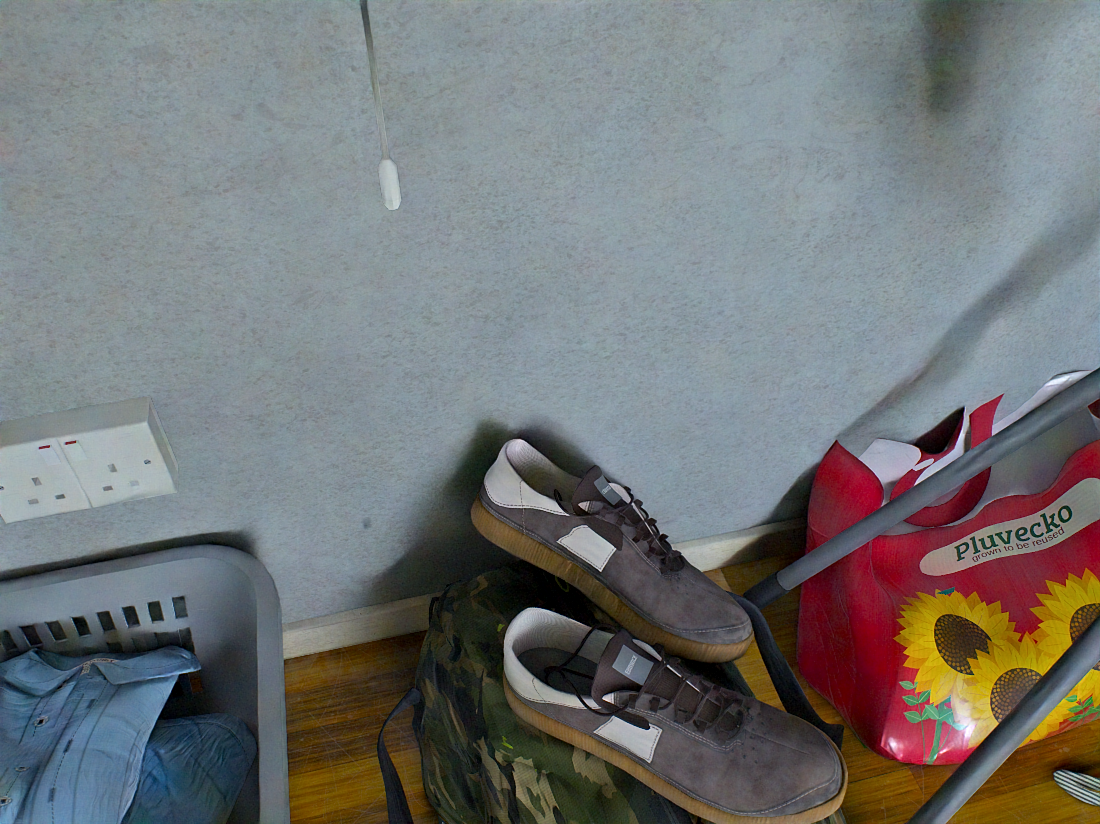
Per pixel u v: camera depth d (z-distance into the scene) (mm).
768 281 896
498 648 847
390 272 795
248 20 640
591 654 797
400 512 984
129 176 691
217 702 1018
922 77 790
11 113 643
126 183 693
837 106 789
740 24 723
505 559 1073
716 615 812
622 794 741
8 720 795
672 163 789
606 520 835
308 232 753
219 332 794
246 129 688
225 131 686
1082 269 983
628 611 822
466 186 759
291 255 763
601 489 849
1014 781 949
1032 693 807
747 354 952
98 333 768
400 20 663
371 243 773
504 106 723
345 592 1046
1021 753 970
